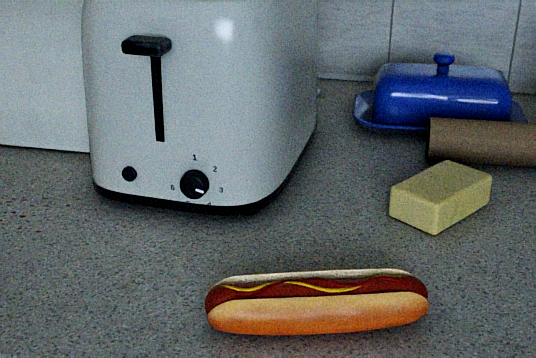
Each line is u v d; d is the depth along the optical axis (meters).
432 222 0.578
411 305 0.458
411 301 0.459
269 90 0.574
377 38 0.917
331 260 0.551
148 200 0.610
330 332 0.460
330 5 0.913
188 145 0.577
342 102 0.870
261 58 0.557
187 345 0.459
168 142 0.581
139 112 0.578
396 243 0.574
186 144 0.577
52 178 0.678
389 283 0.469
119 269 0.538
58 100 0.711
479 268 0.541
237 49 0.542
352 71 0.943
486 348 0.458
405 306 0.457
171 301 0.502
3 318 0.484
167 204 0.607
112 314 0.489
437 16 0.889
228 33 0.538
